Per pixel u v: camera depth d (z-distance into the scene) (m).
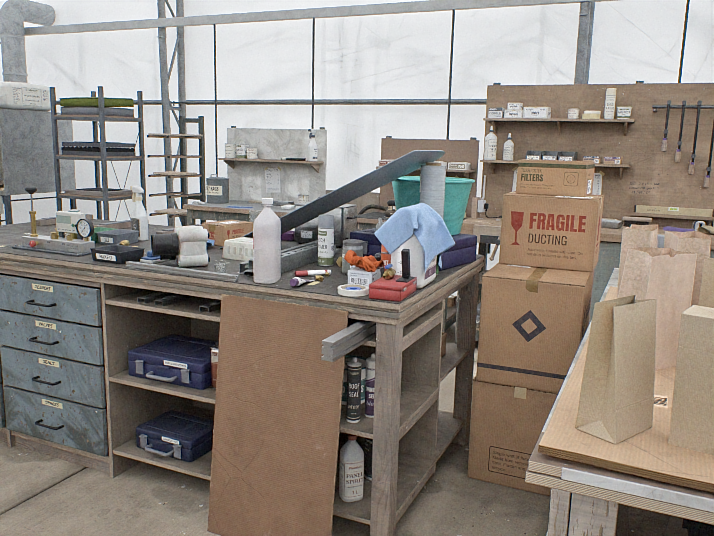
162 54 6.156
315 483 2.244
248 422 2.346
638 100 4.515
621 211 4.671
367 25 5.631
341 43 5.754
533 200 2.869
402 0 5.472
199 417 2.900
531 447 2.740
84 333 2.707
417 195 2.769
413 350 2.710
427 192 2.614
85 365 2.735
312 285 2.334
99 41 6.850
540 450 1.158
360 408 2.346
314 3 5.796
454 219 2.821
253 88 6.184
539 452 1.159
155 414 3.004
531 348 2.669
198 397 2.537
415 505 2.648
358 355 2.820
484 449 2.827
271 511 2.320
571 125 4.718
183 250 2.580
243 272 2.522
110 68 6.850
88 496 2.654
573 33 4.970
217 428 2.402
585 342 1.788
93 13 6.824
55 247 2.866
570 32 4.977
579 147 4.719
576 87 4.664
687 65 4.700
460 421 3.147
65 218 2.921
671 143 4.473
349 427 2.292
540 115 4.667
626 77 4.869
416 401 2.539
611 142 4.627
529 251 2.911
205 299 2.701
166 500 2.639
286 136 5.687
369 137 5.785
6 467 2.869
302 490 2.266
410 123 5.609
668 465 1.102
